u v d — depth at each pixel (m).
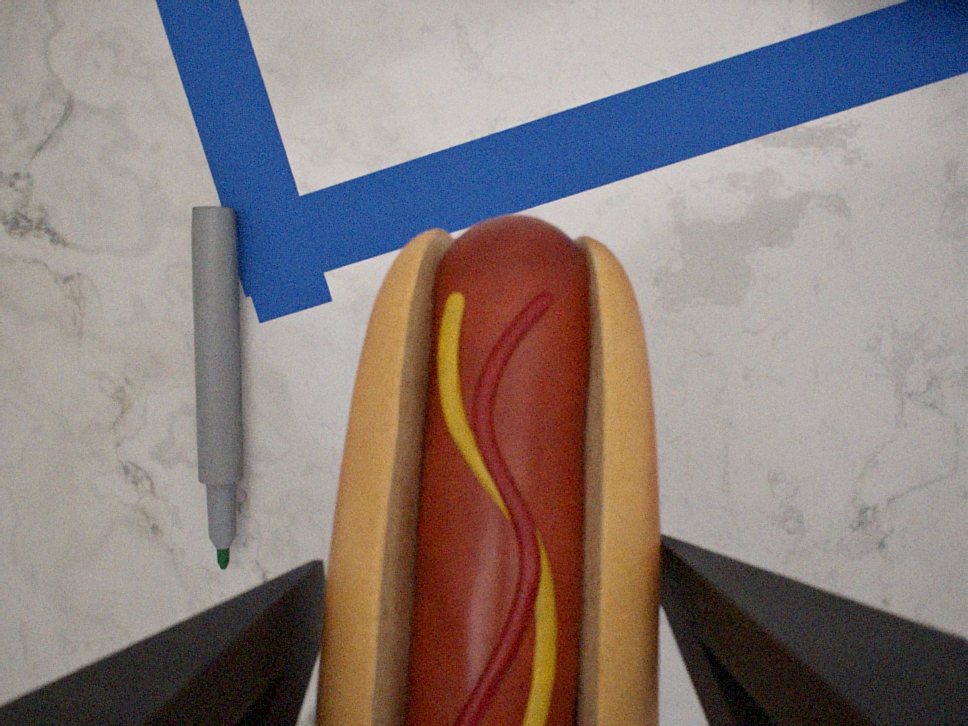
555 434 0.104
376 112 0.253
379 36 0.250
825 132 0.244
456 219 0.254
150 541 0.274
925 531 0.255
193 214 0.248
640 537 0.103
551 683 0.097
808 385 0.253
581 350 0.108
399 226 0.256
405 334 0.105
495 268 0.106
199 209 0.246
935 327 0.248
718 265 0.250
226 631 0.090
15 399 0.272
